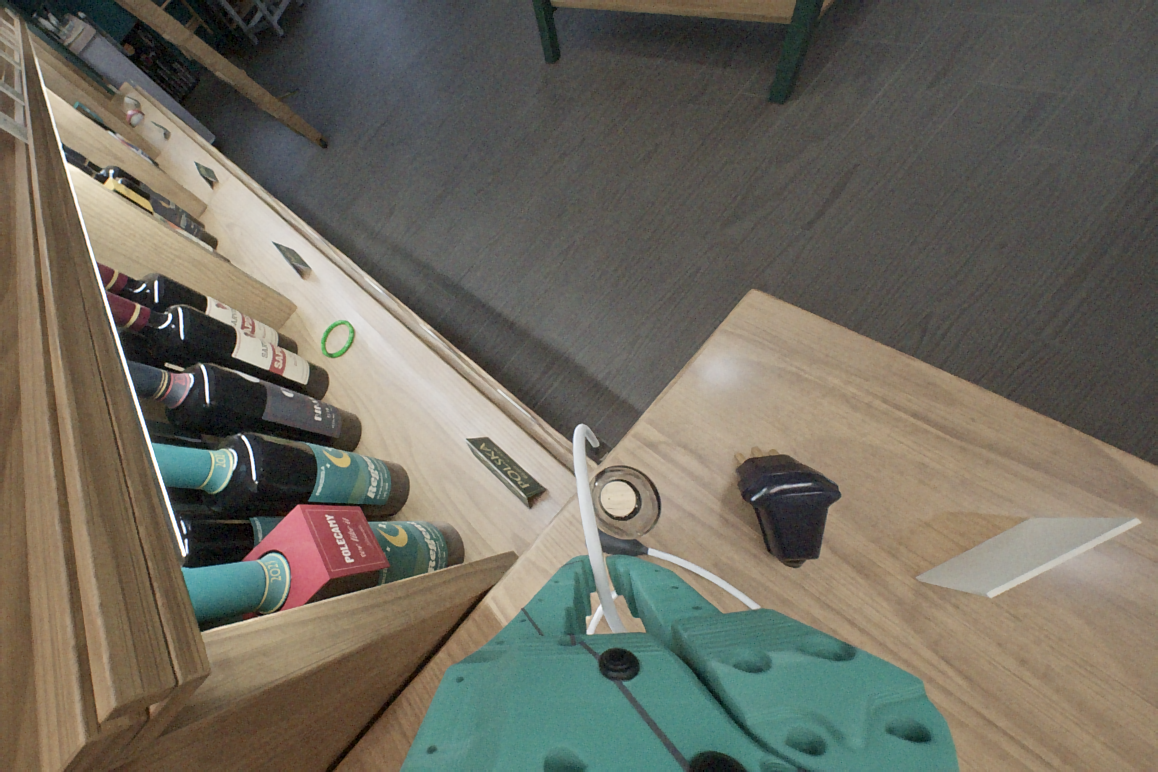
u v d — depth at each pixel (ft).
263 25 10.724
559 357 4.213
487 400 1.576
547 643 0.193
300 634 0.471
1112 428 2.445
